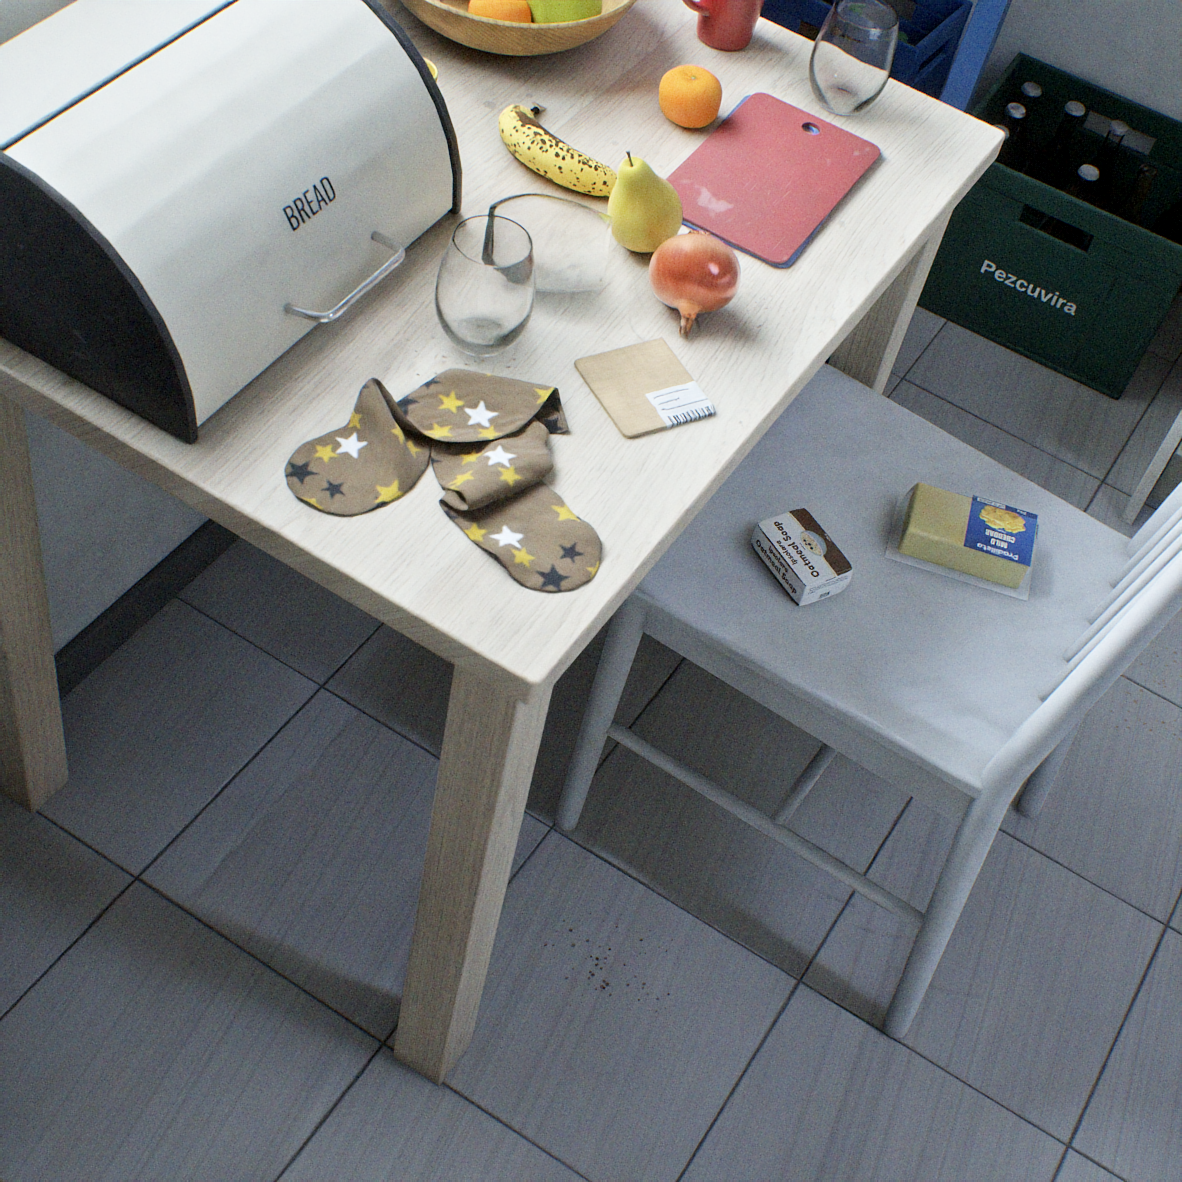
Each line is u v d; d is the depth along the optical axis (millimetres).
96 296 1304
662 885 2041
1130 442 2666
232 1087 1808
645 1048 1907
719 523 1793
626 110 1738
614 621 1780
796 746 2200
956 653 1730
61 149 1289
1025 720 1689
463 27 1675
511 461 1382
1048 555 1837
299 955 1914
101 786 2010
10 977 1846
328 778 2064
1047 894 2116
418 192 1521
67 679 2060
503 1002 1916
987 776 1621
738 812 1876
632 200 1534
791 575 1726
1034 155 2870
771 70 1823
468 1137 1812
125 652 2133
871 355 1986
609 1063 1889
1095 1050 1990
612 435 1443
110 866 1947
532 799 2089
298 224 1398
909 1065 1942
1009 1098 1936
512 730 1357
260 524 1328
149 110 1338
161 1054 1818
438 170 1538
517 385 1439
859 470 1875
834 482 1857
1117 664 1450
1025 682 1720
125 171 1301
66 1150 1741
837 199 1684
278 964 1903
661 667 2247
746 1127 1866
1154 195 2810
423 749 2113
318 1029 1862
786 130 1744
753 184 1679
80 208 1270
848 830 2131
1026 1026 1996
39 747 1904
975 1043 1973
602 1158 1821
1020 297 2691
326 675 2158
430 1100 1831
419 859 2013
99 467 1912
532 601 1317
